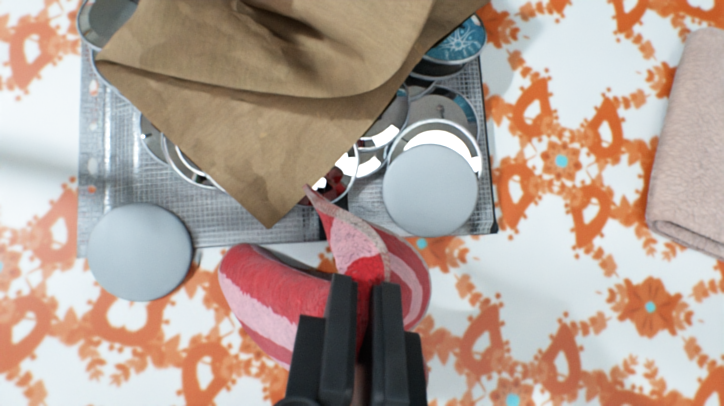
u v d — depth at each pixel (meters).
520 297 0.310
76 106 0.295
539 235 0.317
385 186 0.295
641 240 0.325
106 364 0.277
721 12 0.358
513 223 0.317
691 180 0.314
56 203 0.286
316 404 0.100
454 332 0.302
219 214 0.293
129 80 0.256
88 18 0.270
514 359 0.304
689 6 0.356
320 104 0.287
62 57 0.299
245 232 0.294
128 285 0.279
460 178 0.288
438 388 0.296
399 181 0.292
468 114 0.304
